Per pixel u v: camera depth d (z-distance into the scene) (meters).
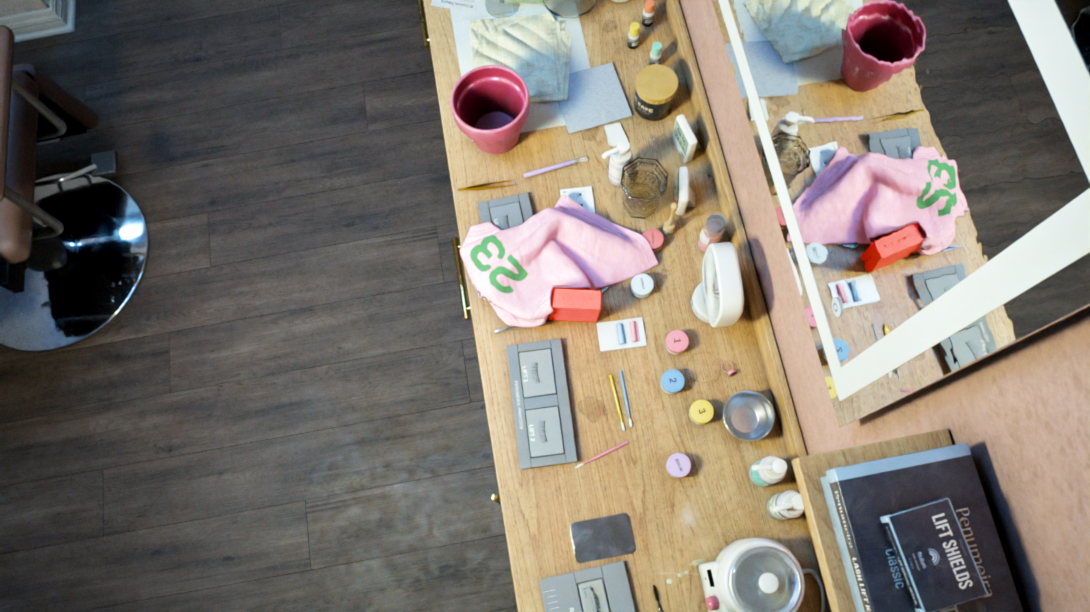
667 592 1.232
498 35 1.563
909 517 0.679
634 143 1.484
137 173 2.401
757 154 1.223
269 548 2.040
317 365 2.192
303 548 2.038
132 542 2.053
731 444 1.302
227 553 2.038
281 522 2.060
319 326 2.228
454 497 2.069
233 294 2.266
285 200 2.357
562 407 1.317
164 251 2.316
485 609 1.979
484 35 1.564
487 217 1.431
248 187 2.375
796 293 1.160
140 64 2.528
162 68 2.521
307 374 2.185
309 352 2.205
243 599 2.001
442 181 2.362
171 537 2.055
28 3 2.466
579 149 1.483
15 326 2.230
